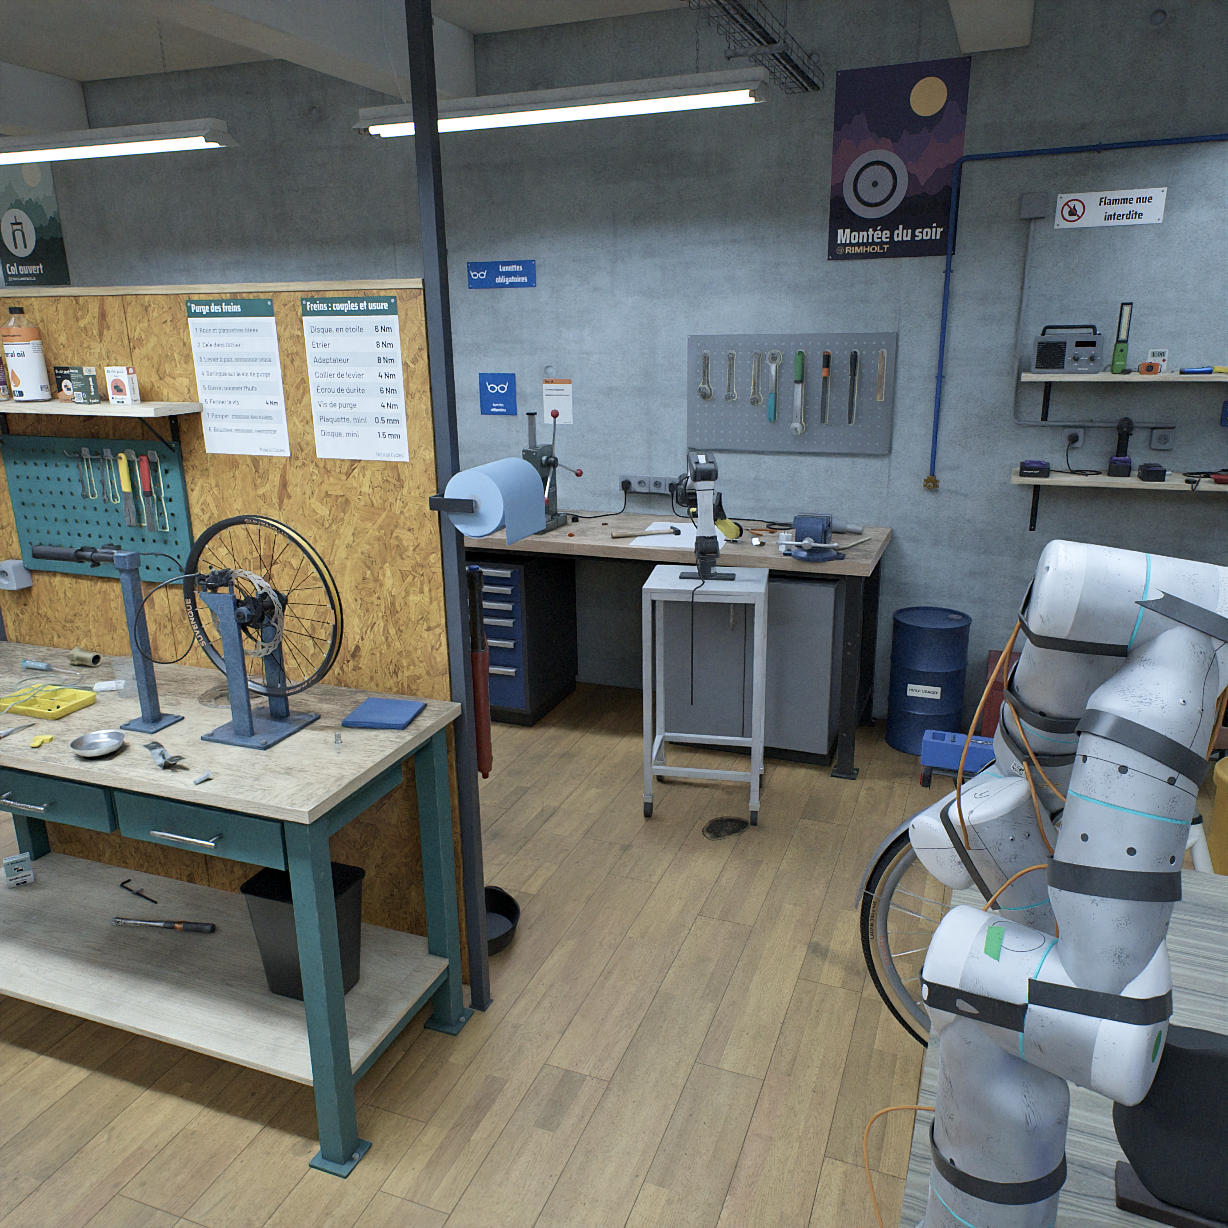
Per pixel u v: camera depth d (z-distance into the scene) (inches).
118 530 108.30
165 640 111.10
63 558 92.51
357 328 91.63
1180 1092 44.57
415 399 91.47
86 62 194.34
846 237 163.80
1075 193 150.75
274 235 202.98
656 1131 92.52
